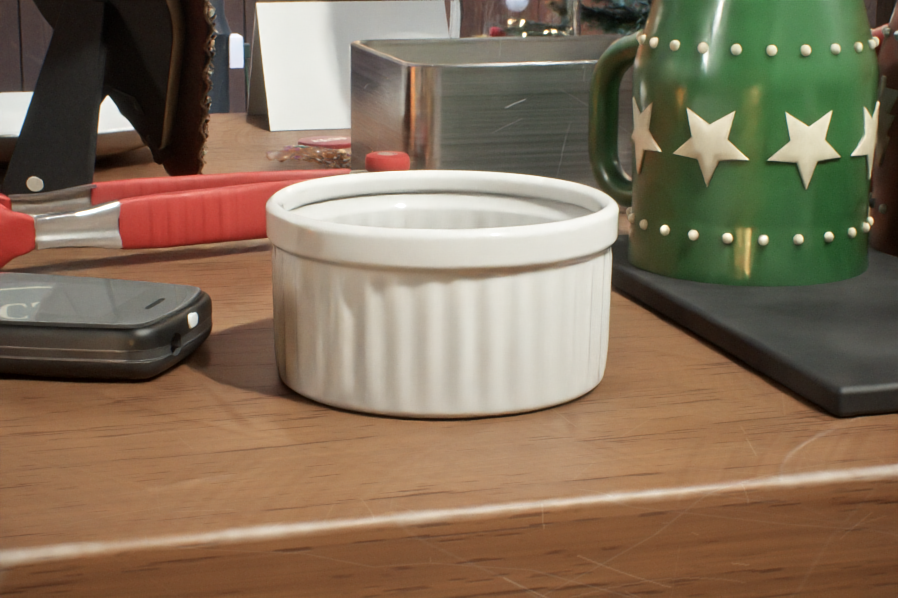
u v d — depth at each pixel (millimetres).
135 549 353
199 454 404
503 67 659
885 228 584
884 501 399
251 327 516
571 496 379
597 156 614
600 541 381
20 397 447
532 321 429
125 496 377
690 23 532
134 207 586
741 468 397
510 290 425
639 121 551
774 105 524
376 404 431
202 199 598
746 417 434
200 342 485
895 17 579
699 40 529
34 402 443
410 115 659
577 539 380
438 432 421
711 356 488
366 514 367
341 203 491
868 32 541
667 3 541
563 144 673
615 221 448
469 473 392
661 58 539
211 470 393
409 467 396
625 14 4708
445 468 395
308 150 803
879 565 403
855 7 535
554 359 436
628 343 501
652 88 543
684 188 539
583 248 433
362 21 932
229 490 381
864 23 539
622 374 470
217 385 458
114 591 353
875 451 409
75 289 493
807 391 445
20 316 463
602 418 432
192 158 700
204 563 357
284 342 453
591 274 440
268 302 546
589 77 670
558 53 771
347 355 431
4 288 494
